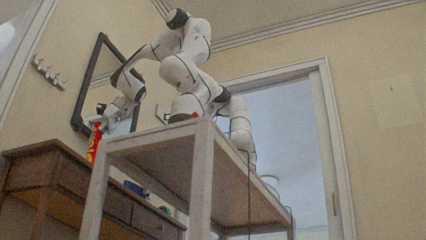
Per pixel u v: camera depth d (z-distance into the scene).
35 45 1.507
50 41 1.629
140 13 2.517
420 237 1.723
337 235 1.967
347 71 2.501
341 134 2.240
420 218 1.777
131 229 1.436
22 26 1.536
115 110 1.636
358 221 1.920
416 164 1.948
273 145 4.600
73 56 1.773
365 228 1.882
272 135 4.404
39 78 1.525
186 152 1.139
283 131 4.322
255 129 4.306
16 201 1.274
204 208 0.844
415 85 2.218
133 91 1.677
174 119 1.229
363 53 2.528
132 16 2.405
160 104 2.541
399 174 1.962
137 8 2.489
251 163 1.736
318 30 2.824
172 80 1.320
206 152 0.926
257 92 3.732
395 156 2.031
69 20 1.785
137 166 1.237
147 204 1.548
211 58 3.137
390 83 2.306
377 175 2.018
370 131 2.187
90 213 0.979
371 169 2.053
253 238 7.781
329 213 2.058
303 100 3.813
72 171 1.191
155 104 2.475
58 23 1.701
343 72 2.511
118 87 1.689
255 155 1.820
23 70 1.419
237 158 1.130
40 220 1.016
